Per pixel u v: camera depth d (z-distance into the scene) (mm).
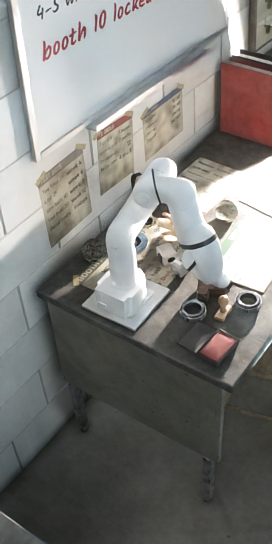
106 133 2174
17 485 2471
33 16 1680
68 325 2193
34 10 1674
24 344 2230
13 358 2205
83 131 2073
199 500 2401
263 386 2769
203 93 2620
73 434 2636
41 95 1830
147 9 2080
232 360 1905
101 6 1889
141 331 2001
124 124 2240
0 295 2029
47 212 2070
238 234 2298
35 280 2153
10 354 2183
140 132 2346
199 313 2016
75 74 1916
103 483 2470
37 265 2132
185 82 2473
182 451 2560
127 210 1944
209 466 2209
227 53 2661
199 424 2090
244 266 2182
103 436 2625
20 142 1850
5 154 1818
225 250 2242
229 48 2660
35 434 2502
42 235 2096
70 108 1958
